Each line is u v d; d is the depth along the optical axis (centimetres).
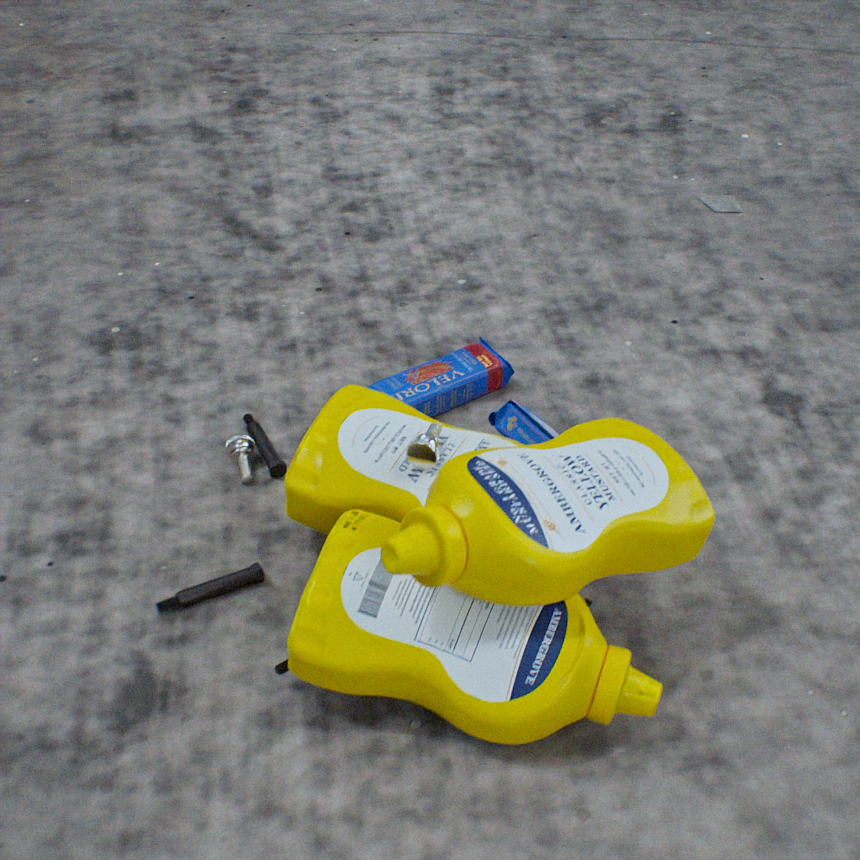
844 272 117.2
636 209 124.5
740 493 96.1
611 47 150.0
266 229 121.2
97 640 85.2
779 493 96.1
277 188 126.5
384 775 78.0
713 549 91.9
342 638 77.6
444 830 75.3
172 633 85.8
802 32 153.7
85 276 115.3
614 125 136.5
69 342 108.4
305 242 119.7
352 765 78.4
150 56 147.0
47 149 131.5
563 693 76.6
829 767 78.7
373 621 77.9
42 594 88.1
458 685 76.8
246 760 78.6
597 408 103.0
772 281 116.0
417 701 79.2
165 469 97.2
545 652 77.5
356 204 124.5
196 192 125.8
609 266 117.4
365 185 127.1
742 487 96.6
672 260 118.2
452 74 144.5
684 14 156.8
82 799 76.5
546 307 112.7
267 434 100.3
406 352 107.9
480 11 156.7
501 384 104.1
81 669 83.5
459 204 124.7
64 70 144.3
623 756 79.1
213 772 78.0
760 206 125.2
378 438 88.9
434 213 123.5
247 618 86.8
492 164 130.3
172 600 86.8
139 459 98.0
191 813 75.9
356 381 105.1
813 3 159.8
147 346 108.1
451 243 119.8
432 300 113.3
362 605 78.2
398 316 111.5
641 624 86.8
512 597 76.2
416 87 142.1
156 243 119.3
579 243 120.1
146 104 138.7
